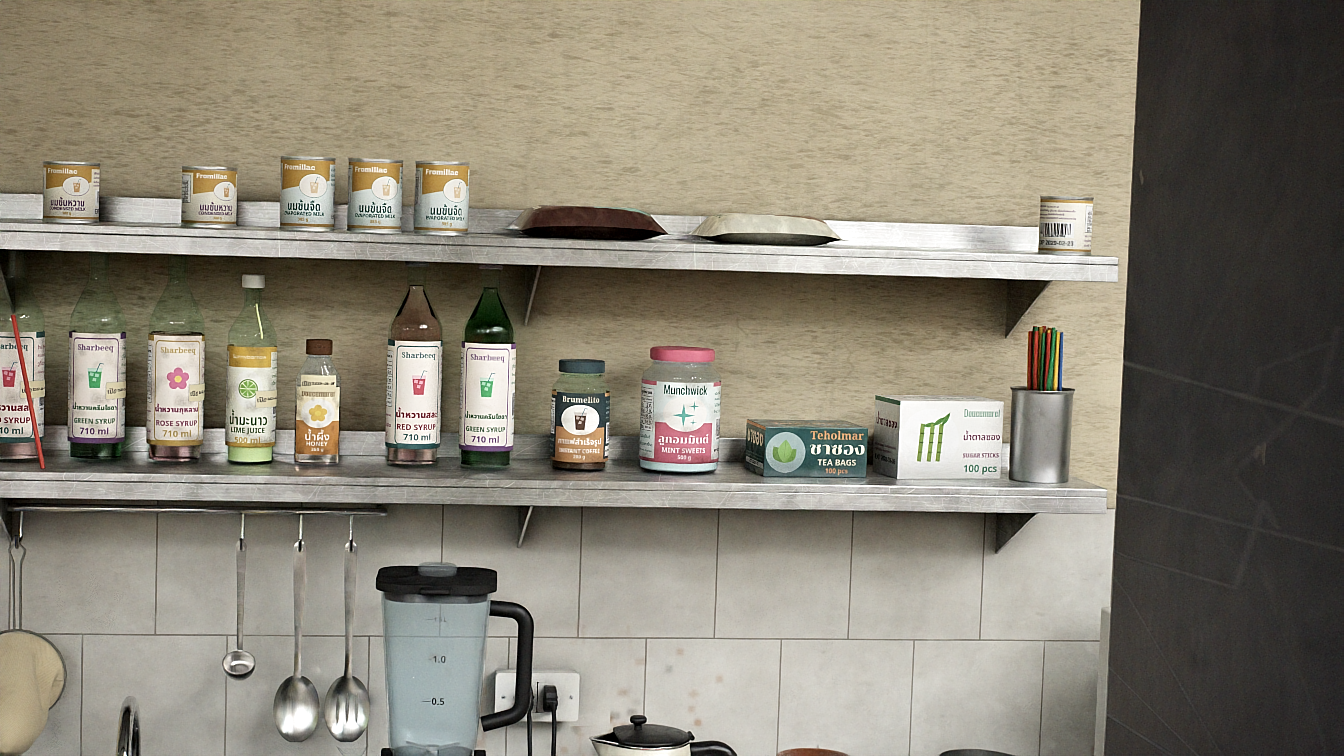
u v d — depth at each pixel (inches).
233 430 124.06
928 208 134.32
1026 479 128.58
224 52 127.95
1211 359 8.38
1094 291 136.13
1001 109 134.47
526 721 133.15
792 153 132.92
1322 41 7.50
